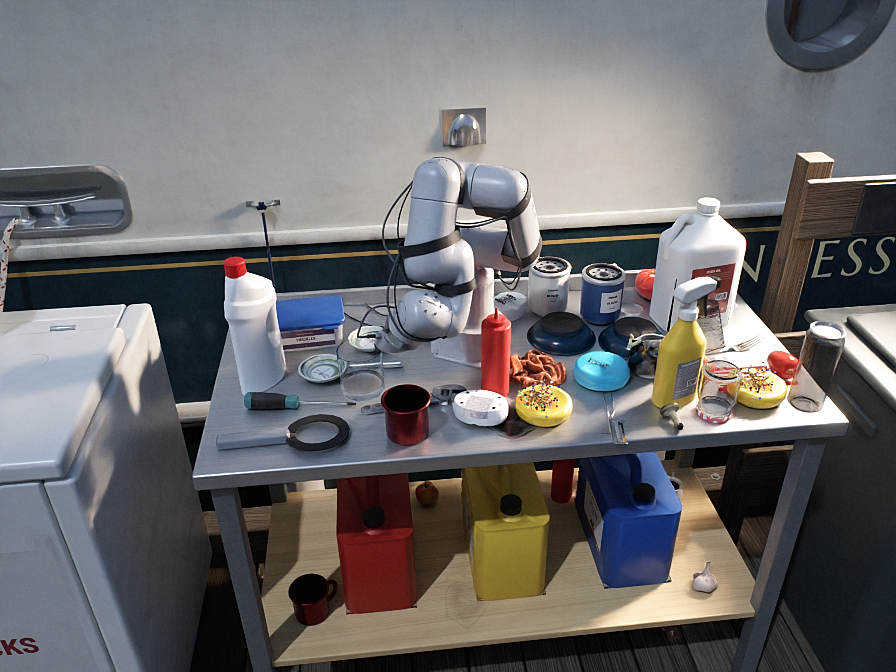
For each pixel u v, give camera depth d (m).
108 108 1.962
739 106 2.138
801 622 2.104
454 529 2.011
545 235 2.280
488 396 1.484
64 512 1.322
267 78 1.965
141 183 2.070
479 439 1.437
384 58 1.971
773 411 1.494
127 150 2.021
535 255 1.486
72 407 1.379
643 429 1.454
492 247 1.511
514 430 1.456
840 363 1.781
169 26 1.878
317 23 1.910
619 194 2.237
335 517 2.053
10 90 1.914
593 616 1.779
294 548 1.965
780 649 2.067
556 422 1.449
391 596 1.771
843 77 2.127
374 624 1.769
